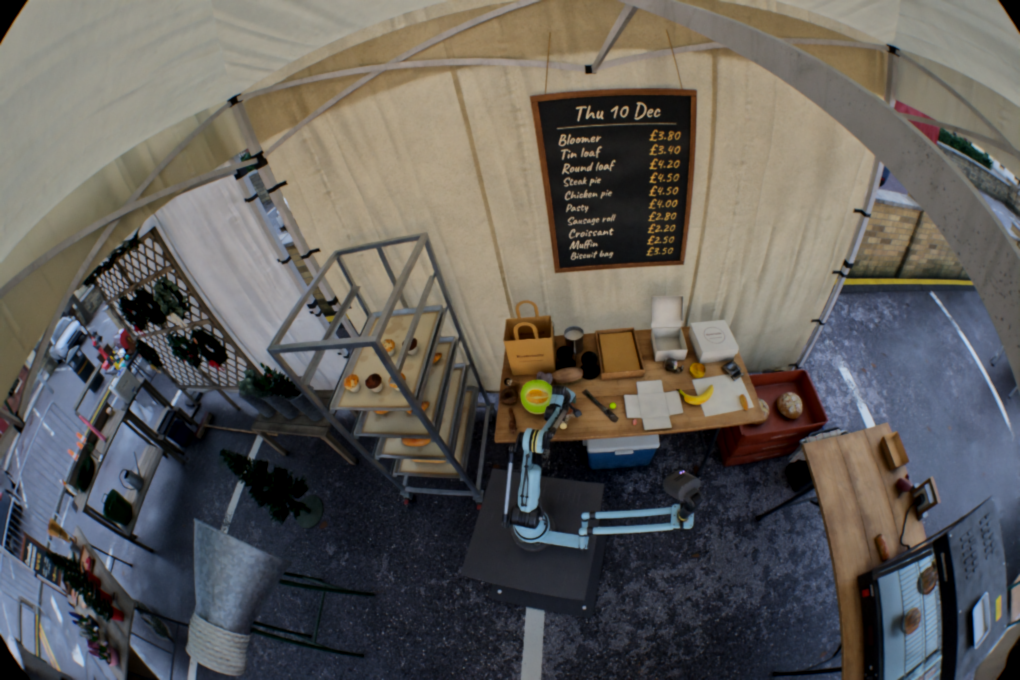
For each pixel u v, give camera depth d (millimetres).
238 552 915
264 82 1012
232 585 846
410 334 1312
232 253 1668
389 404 1372
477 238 1588
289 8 601
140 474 2018
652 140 1136
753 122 1035
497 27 919
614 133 1138
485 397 2268
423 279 1772
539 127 1144
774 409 1763
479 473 2002
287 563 1107
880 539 725
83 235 470
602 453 1862
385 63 999
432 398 1642
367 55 981
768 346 1932
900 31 382
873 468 949
